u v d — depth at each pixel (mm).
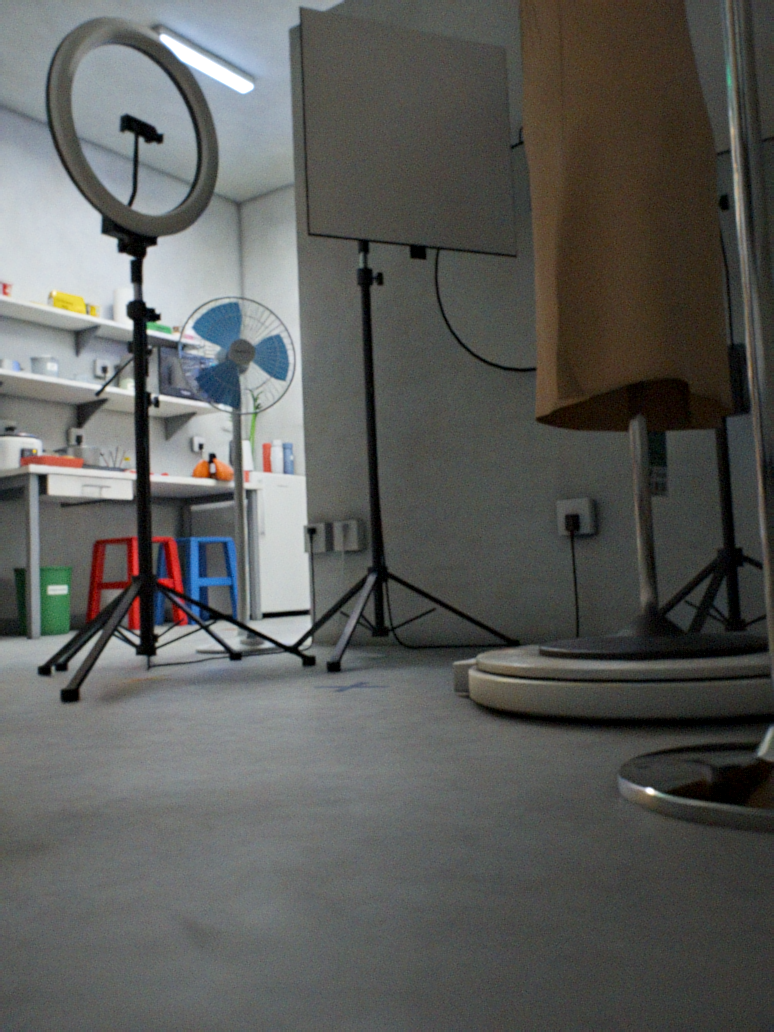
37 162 5004
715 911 500
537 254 1328
